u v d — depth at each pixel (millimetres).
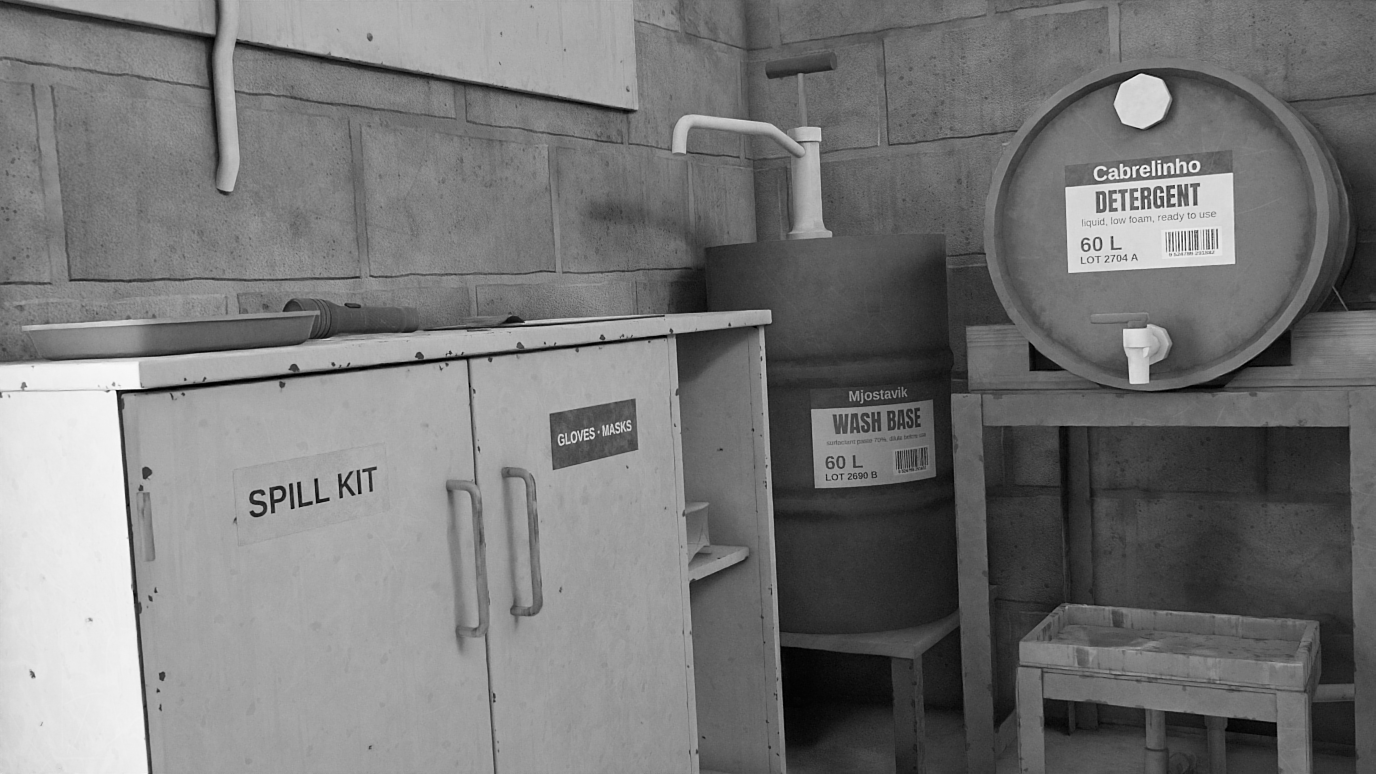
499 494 1309
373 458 1156
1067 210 1612
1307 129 1627
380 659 1161
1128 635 1570
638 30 2114
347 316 1437
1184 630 1567
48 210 1218
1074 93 1585
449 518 1243
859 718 2346
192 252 1357
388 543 1172
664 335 1601
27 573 1028
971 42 2235
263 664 1047
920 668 1953
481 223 1764
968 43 2237
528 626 1348
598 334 1448
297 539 1079
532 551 1301
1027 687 1481
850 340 1974
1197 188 1536
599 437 1464
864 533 1995
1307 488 2036
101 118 1267
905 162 2311
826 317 1973
